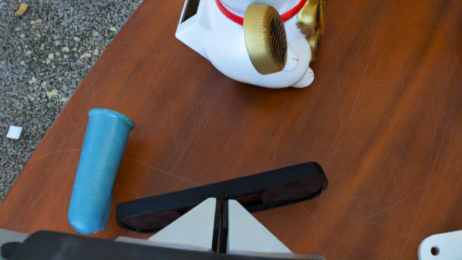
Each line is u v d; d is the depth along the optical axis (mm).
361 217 215
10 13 1010
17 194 245
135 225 207
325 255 210
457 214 207
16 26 994
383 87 238
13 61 947
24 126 876
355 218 215
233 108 246
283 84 225
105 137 215
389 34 250
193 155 239
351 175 223
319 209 219
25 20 987
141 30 274
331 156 228
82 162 212
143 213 184
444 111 228
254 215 223
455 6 251
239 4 187
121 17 941
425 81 236
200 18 214
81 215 203
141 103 255
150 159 241
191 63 260
